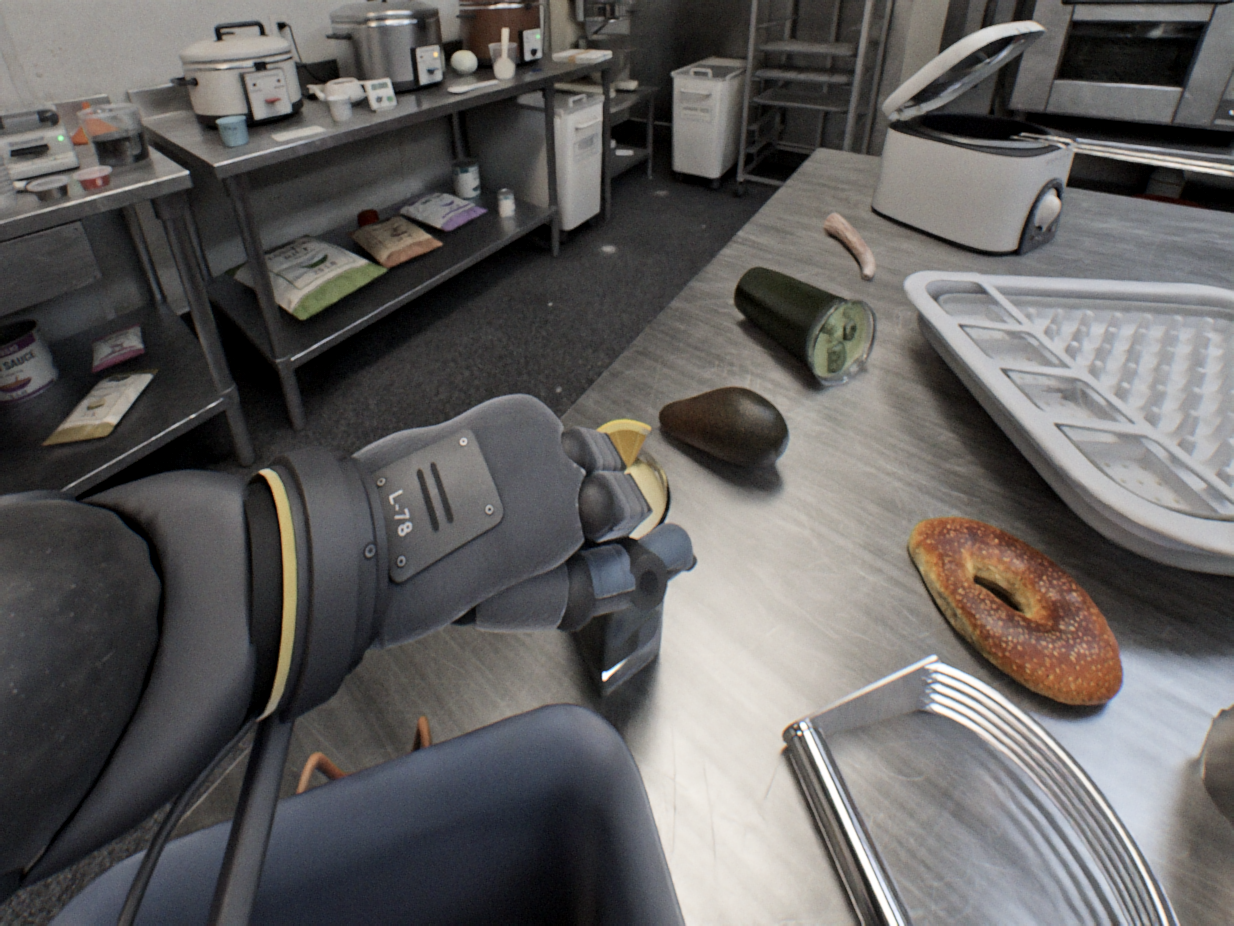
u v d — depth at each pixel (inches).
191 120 63.89
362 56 70.85
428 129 102.72
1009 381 17.16
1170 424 16.85
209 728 4.58
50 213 38.93
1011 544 14.14
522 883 8.06
